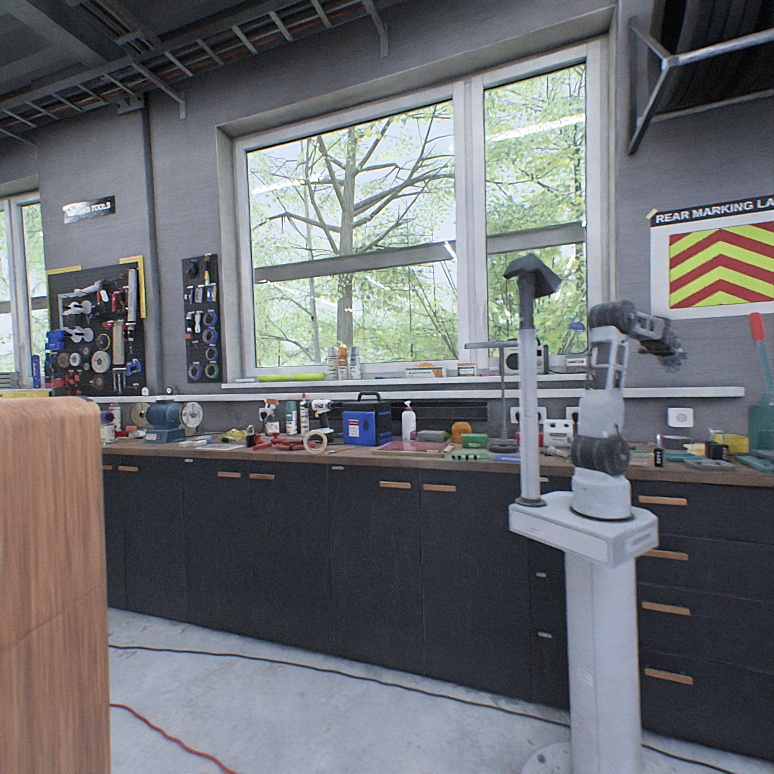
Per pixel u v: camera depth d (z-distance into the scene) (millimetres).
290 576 1985
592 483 1114
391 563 1805
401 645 1802
